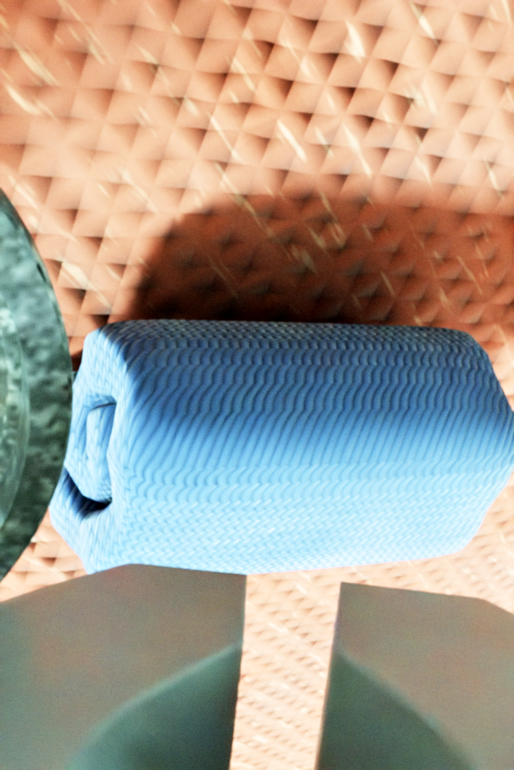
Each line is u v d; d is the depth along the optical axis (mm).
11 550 93
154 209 227
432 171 242
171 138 215
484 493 239
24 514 91
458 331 252
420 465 227
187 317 252
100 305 241
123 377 209
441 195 249
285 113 219
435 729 71
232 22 200
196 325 224
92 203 221
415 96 226
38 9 186
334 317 267
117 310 244
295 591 357
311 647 400
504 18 217
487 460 234
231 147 221
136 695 72
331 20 206
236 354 219
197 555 219
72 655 78
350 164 234
